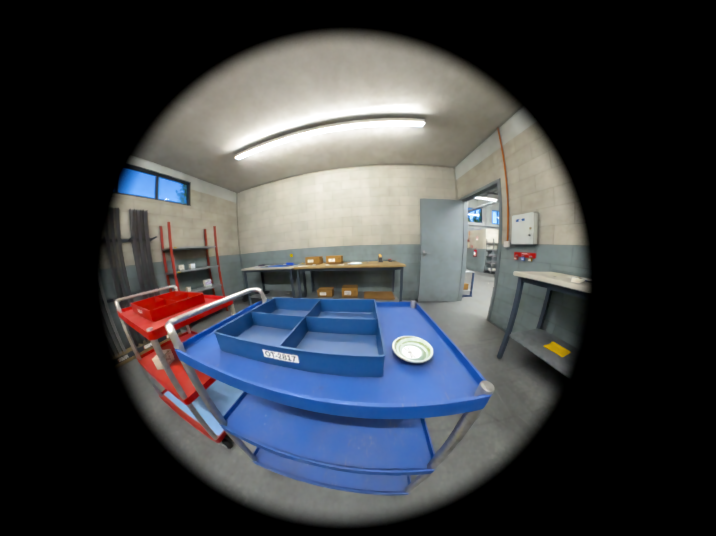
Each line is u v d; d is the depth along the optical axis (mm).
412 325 426
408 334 380
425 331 385
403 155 2114
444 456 192
